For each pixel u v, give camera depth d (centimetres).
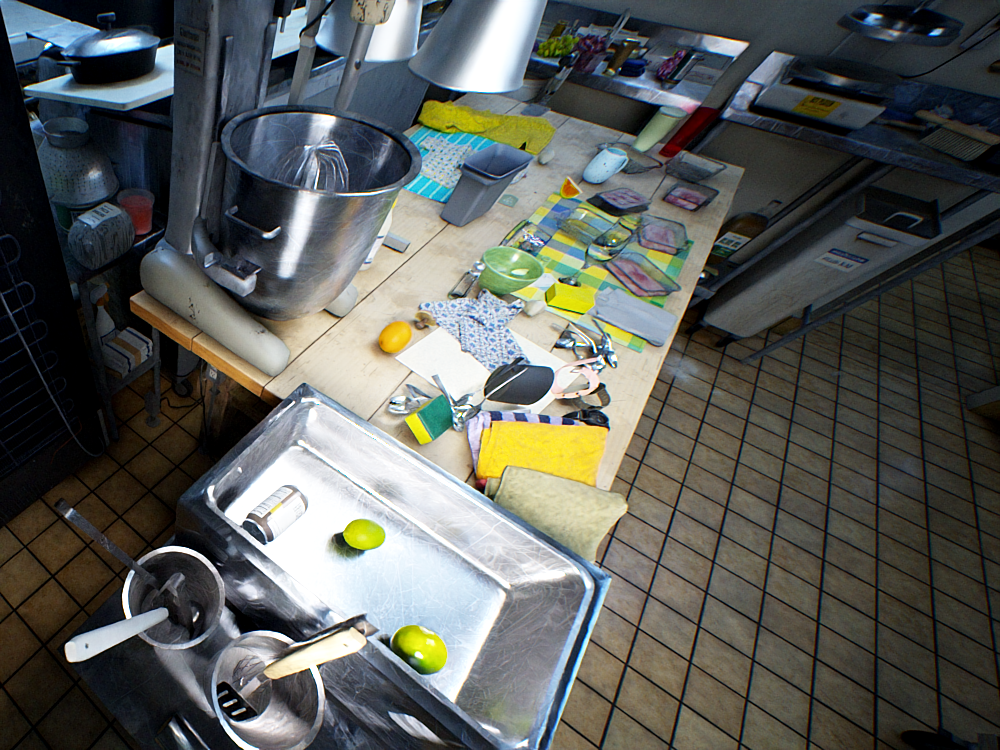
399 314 92.1
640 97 174.5
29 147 72.6
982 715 132.9
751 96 176.9
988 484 181.4
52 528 154.7
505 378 74.3
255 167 73.6
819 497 174.5
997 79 154.2
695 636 142.9
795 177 195.7
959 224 176.5
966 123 161.9
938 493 177.9
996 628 148.0
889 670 139.1
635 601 148.3
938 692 136.3
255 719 64.3
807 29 171.8
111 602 72.9
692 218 119.6
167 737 57.9
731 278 200.0
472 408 75.6
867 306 247.4
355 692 54.7
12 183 74.4
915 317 243.4
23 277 88.7
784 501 172.9
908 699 134.6
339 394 79.0
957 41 154.6
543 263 91.9
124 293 152.9
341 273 66.7
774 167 197.8
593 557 61.1
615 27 190.7
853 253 173.0
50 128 92.8
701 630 143.8
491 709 46.0
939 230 159.9
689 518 166.9
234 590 63.9
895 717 131.7
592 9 202.0
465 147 128.9
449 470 70.8
